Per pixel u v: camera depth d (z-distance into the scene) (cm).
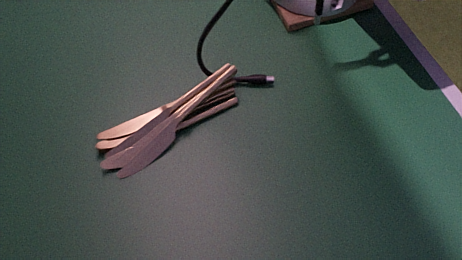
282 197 60.4
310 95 70.9
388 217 58.7
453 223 58.3
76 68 74.1
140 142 63.9
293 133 66.6
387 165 63.4
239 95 70.9
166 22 80.9
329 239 56.9
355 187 61.3
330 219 58.5
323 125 67.5
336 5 79.8
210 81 68.4
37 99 70.2
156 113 66.5
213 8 83.2
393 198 60.4
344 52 76.6
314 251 56.0
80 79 72.7
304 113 68.8
